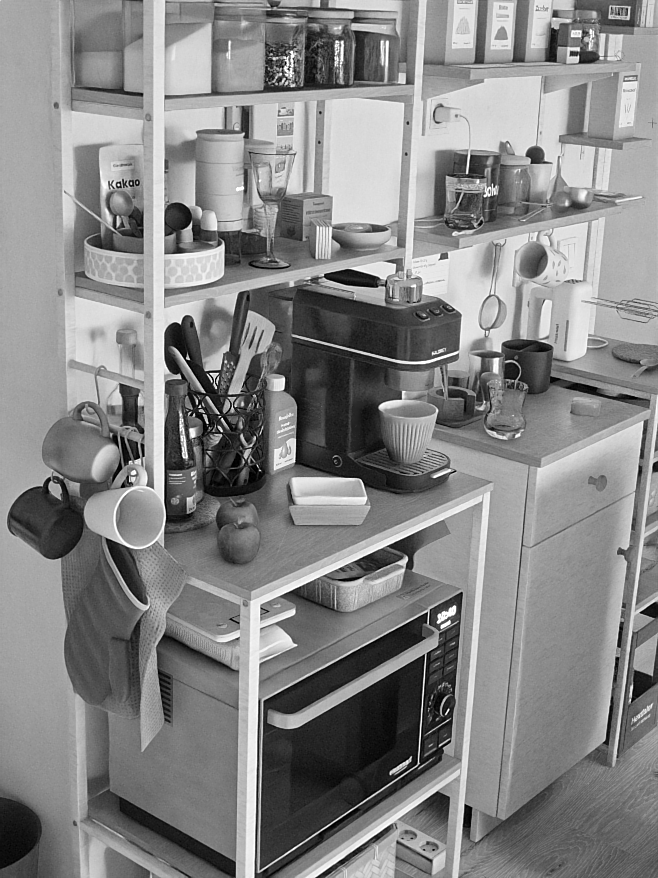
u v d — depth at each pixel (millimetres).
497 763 2730
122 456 1987
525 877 2713
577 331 2951
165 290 1919
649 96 4023
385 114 2535
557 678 2789
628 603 2979
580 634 2825
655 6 3947
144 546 1925
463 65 2463
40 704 2347
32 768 2410
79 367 2004
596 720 2996
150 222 1834
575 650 2824
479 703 2724
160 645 2100
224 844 2089
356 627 2184
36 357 2135
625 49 4037
